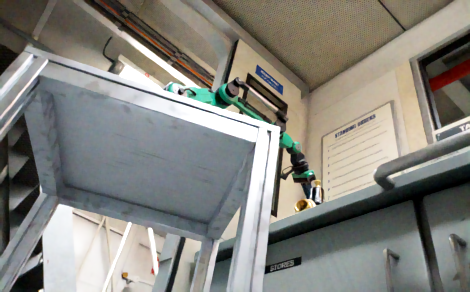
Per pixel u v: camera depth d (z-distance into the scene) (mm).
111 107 639
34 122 706
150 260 3584
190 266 1165
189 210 947
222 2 1915
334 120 1934
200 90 1020
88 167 867
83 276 3029
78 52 2526
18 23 2430
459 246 609
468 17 1624
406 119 1565
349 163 1660
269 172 615
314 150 1926
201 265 913
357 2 1810
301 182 1236
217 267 1083
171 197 912
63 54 2562
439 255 624
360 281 706
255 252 524
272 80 1969
